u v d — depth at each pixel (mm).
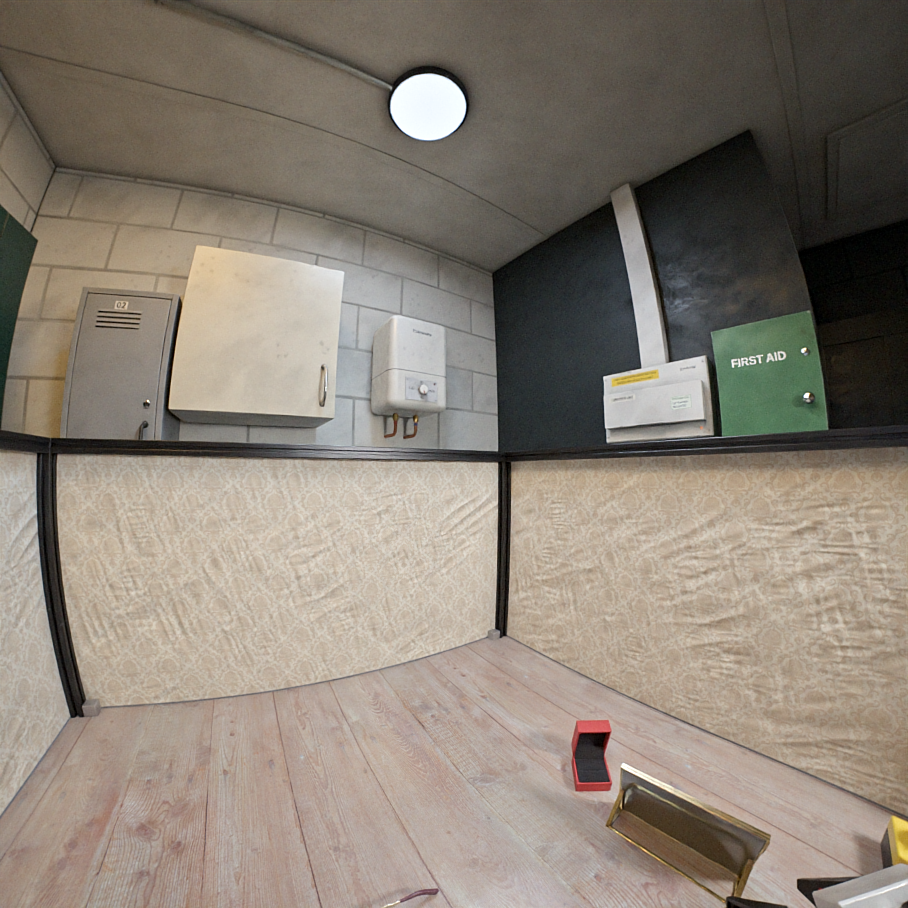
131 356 737
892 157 519
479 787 415
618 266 1218
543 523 886
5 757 218
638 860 247
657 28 465
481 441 1835
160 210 947
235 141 850
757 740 359
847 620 288
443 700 668
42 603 381
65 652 398
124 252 886
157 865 209
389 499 829
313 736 521
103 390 693
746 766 336
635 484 655
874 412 894
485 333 1882
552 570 848
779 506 402
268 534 674
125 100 567
